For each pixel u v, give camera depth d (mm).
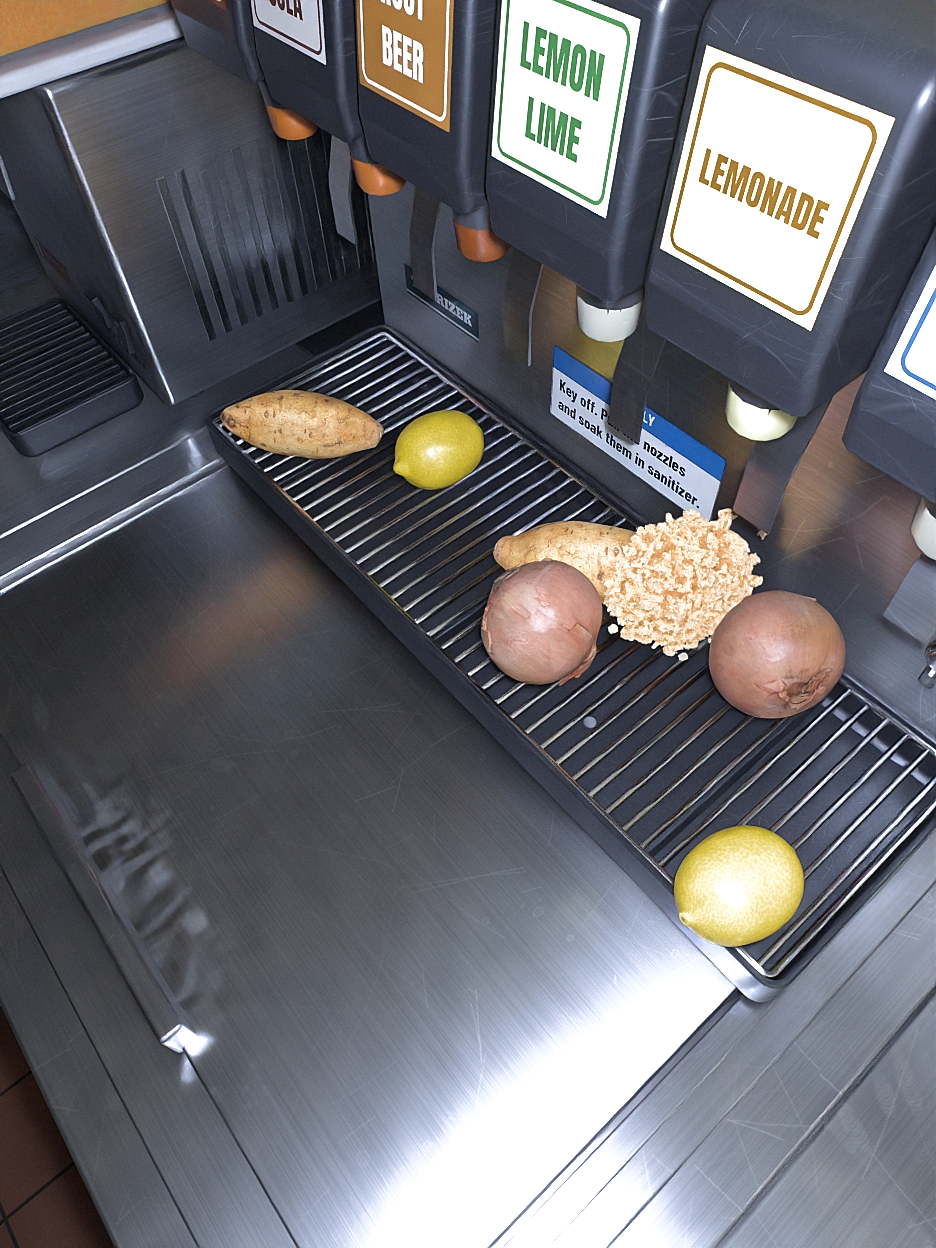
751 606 480
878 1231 415
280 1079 450
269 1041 461
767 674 465
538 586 488
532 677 500
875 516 449
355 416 636
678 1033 455
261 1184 424
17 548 694
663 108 280
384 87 364
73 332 816
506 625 489
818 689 464
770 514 417
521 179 330
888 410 258
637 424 459
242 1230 421
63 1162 1228
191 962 486
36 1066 472
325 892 506
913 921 499
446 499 669
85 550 670
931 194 244
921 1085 450
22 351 838
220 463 719
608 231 309
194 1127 447
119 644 616
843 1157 433
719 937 410
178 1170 436
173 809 541
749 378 297
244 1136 435
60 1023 484
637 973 474
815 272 254
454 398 722
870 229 239
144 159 618
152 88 592
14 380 782
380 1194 419
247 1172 435
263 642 613
